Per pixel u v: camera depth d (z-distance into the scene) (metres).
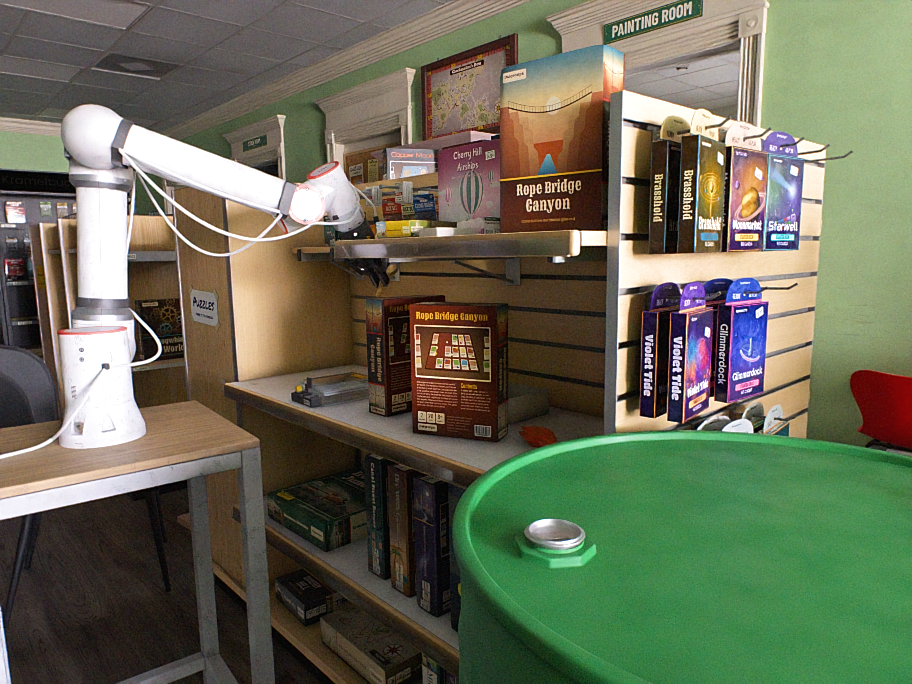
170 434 1.255
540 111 0.955
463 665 0.547
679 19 3.127
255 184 1.261
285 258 1.882
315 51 5.121
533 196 0.982
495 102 4.095
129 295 3.243
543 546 0.528
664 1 3.179
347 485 1.787
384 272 1.574
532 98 0.961
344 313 2.038
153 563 2.384
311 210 1.303
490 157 1.300
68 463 1.088
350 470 1.910
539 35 3.794
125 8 4.185
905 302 2.591
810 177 1.311
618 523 0.598
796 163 1.034
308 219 1.303
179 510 2.878
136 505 2.944
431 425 1.244
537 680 0.424
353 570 1.453
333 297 2.005
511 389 1.479
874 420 2.285
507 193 1.012
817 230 1.367
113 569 2.343
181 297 2.079
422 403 1.245
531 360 1.504
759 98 2.895
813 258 1.368
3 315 5.045
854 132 2.656
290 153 6.125
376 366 1.399
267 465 1.910
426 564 1.261
